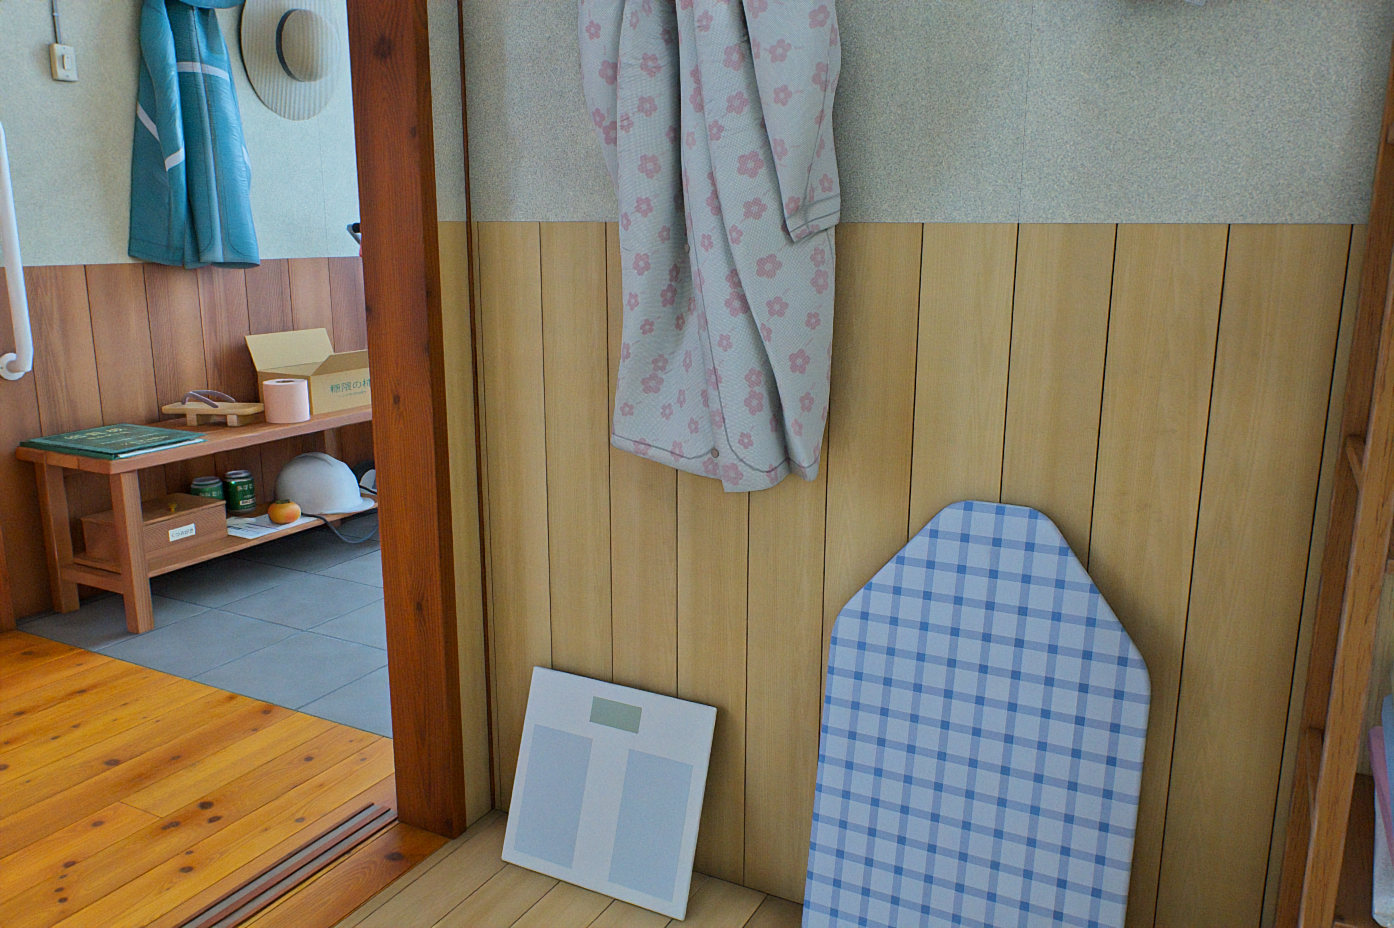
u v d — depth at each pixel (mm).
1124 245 1105
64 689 2100
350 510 2915
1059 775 1166
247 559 2919
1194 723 1163
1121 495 1153
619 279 1392
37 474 2446
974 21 1131
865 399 1267
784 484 1338
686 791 1427
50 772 1783
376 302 1460
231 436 2548
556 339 1456
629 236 1244
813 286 1192
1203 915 1198
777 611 1377
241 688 2108
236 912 1422
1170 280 1091
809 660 1369
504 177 1445
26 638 2357
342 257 3224
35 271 2426
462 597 1559
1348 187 1006
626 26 1164
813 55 1058
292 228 3048
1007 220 1154
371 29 1376
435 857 1548
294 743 1886
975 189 1163
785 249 1172
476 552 1577
